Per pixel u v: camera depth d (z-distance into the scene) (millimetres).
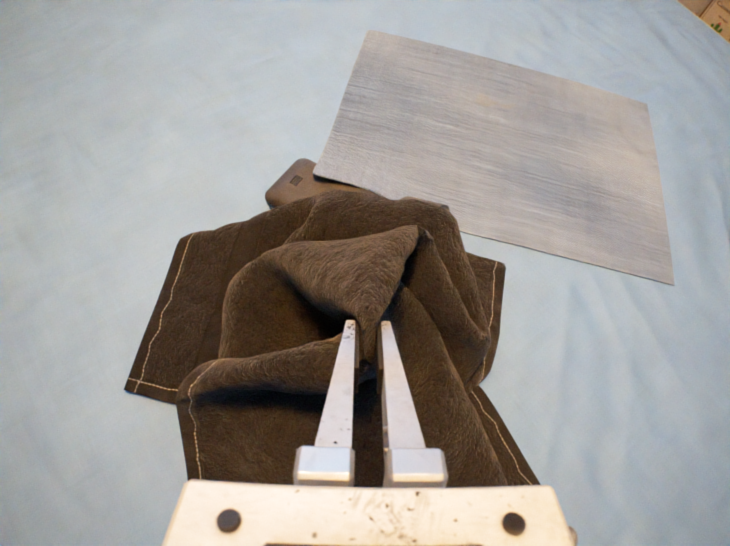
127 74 384
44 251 303
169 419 263
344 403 147
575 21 483
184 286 296
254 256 303
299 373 204
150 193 331
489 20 463
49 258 301
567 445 276
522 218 347
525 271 329
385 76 405
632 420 286
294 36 422
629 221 358
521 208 352
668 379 301
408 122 382
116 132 354
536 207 354
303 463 120
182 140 355
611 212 360
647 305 326
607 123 407
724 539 253
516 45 448
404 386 156
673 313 325
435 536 98
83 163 338
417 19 451
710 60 488
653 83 448
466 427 238
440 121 386
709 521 258
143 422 261
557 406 287
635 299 328
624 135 403
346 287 200
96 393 265
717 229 367
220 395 233
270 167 350
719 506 263
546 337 308
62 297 289
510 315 313
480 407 277
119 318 287
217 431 243
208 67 395
